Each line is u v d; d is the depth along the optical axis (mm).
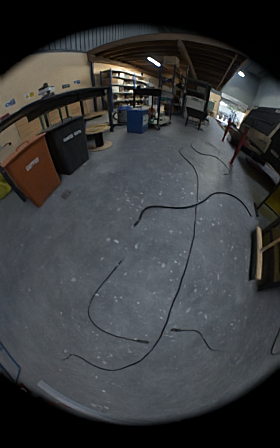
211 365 247
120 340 423
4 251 600
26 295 473
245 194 977
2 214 802
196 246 696
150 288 582
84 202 845
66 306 498
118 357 355
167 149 1271
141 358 356
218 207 852
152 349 388
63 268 610
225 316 452
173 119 2447
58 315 458
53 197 880
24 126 1196
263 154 724
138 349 393
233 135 1742
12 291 452
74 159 947
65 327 424
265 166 1837
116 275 613
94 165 1078
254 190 1049
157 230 746
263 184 1197
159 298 554
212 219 794
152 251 682
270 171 1758
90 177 984
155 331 456
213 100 5756
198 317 480
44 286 536
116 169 1033
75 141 822
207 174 1064
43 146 561
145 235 729
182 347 384
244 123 1095
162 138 1466
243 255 649
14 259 586
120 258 660
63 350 322
